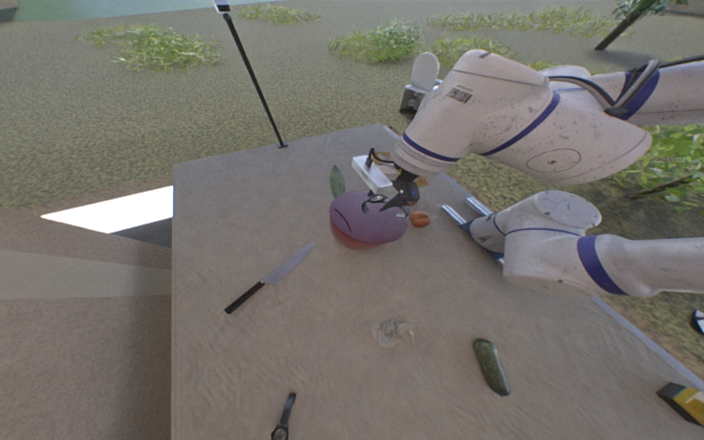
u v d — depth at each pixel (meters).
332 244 0.775
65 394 0.448
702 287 0.300
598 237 0.403
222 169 1.049
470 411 0.492
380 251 0.756
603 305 0.640
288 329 0.601
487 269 0.712
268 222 0.840
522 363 0.549
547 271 0.430
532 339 0.582
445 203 0.900
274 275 0.693
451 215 0.828
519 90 0.184
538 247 0.470
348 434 0.469
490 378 0.502
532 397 0.507
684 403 0.466
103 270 0.650
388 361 0.552
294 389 0.518
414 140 0.262
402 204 0.357
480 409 0.494
